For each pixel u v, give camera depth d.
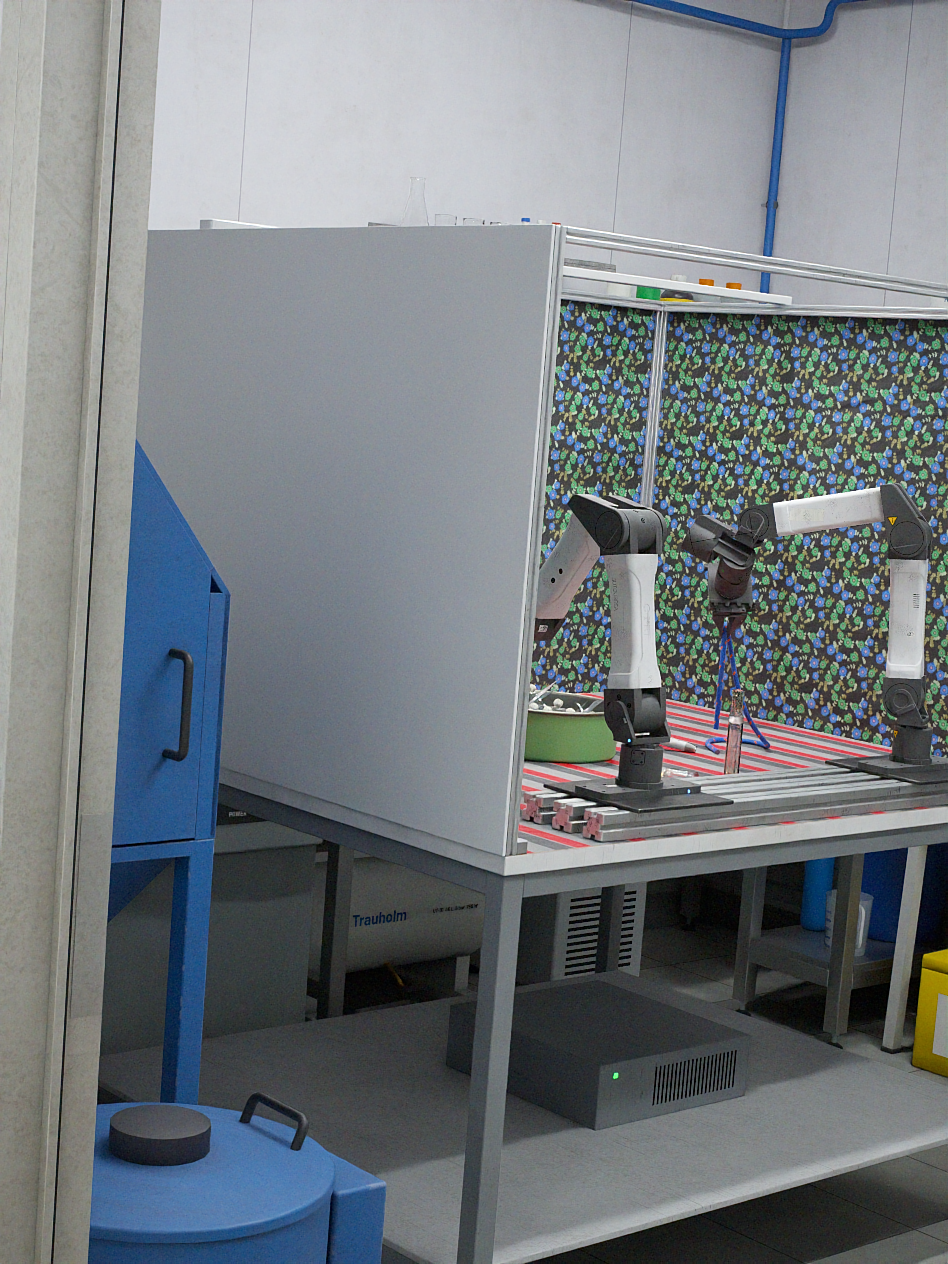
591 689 4.490
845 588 4.124
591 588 4.451
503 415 2.804
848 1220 3.872
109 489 1.766
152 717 2.518
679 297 5.496
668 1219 3.209
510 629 2.800
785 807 3.217
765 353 4.267
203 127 4.668
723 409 4.354
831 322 4.140
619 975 4.545
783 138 5.820
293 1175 2.307
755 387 4.288
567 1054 3.605
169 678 2.526
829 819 3.264
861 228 5.621
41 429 1.718
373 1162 3.335
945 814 3.454
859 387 4.091
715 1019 4.270
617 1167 3.396
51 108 1.686
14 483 1.718
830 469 4.147
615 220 5.498
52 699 1.758
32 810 1.760
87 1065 1.828
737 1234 3.766
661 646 4.495
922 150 5.468
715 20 5.549
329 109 4.877
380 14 4.934
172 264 3.388
